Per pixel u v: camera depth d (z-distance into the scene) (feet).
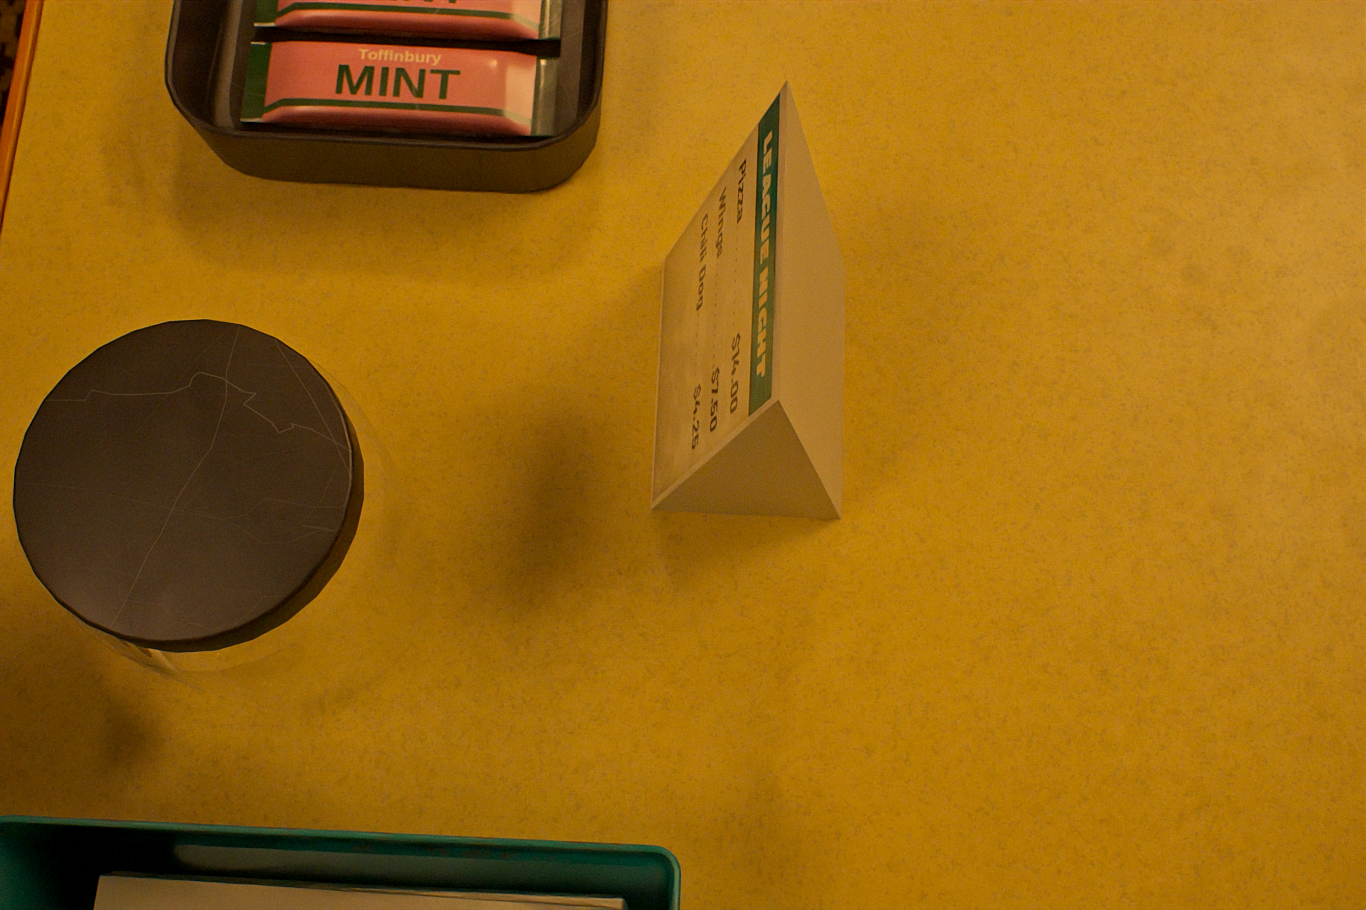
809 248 1.573
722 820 1.697
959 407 1.839
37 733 1.710
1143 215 1.916
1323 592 1.783
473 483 1.801
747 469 1.594
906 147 1.937
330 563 1.326
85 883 1.647
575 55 1.951
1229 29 1.994
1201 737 1.733
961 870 1.686
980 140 1.942
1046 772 1.718
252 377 1.352
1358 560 1.795
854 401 1.839
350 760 1.708
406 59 1.890
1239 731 1.735
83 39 1.959
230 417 1.341
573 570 1.774
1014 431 1.832
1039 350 1.862
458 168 1.822
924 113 1.951
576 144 1.815
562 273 1.879
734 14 1.987
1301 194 1.928
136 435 1.335
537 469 1.808
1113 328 1.872
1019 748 1.725
